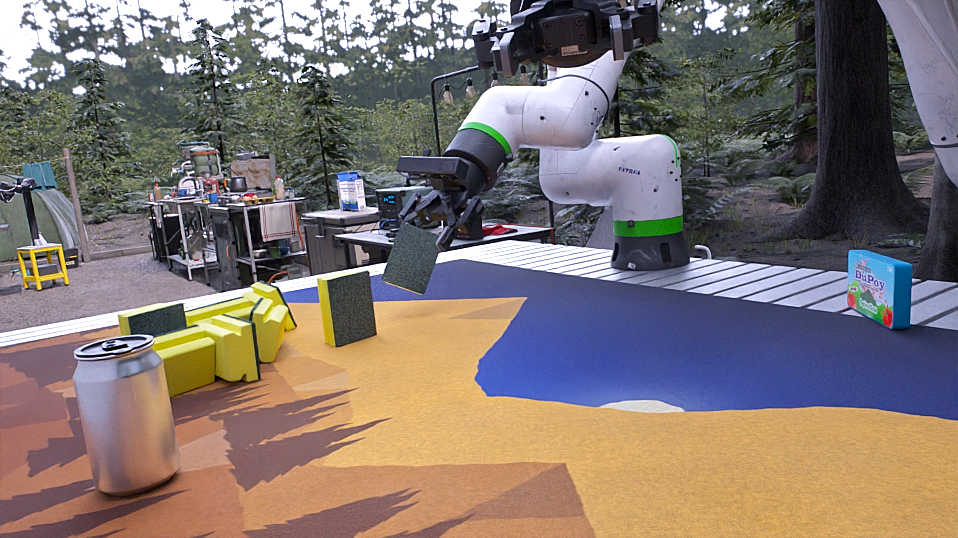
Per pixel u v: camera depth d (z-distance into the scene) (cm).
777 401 64.0
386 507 51.1
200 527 50.6
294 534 48.5
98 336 117.0
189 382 82.3
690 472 51.8
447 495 52.0
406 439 63.0
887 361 71.8
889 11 90.8
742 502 47.0
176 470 58.8
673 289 113.2
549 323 98.9
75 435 71.5
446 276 144.1
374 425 67.0
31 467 64.2
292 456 61.5
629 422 61.9
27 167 936.8
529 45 49.9
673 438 58.0
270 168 599.1
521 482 52.9
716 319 93.3
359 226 390.3
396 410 70.1
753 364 74.5
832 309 94.4
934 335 78.7
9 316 626.5
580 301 110.9
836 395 64.2
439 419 66.6
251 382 84.1
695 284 117.3
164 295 664.0
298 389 79.8
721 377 71.5
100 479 55.8
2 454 68.2
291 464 59.9
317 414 71.3
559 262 150.8
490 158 114.0
